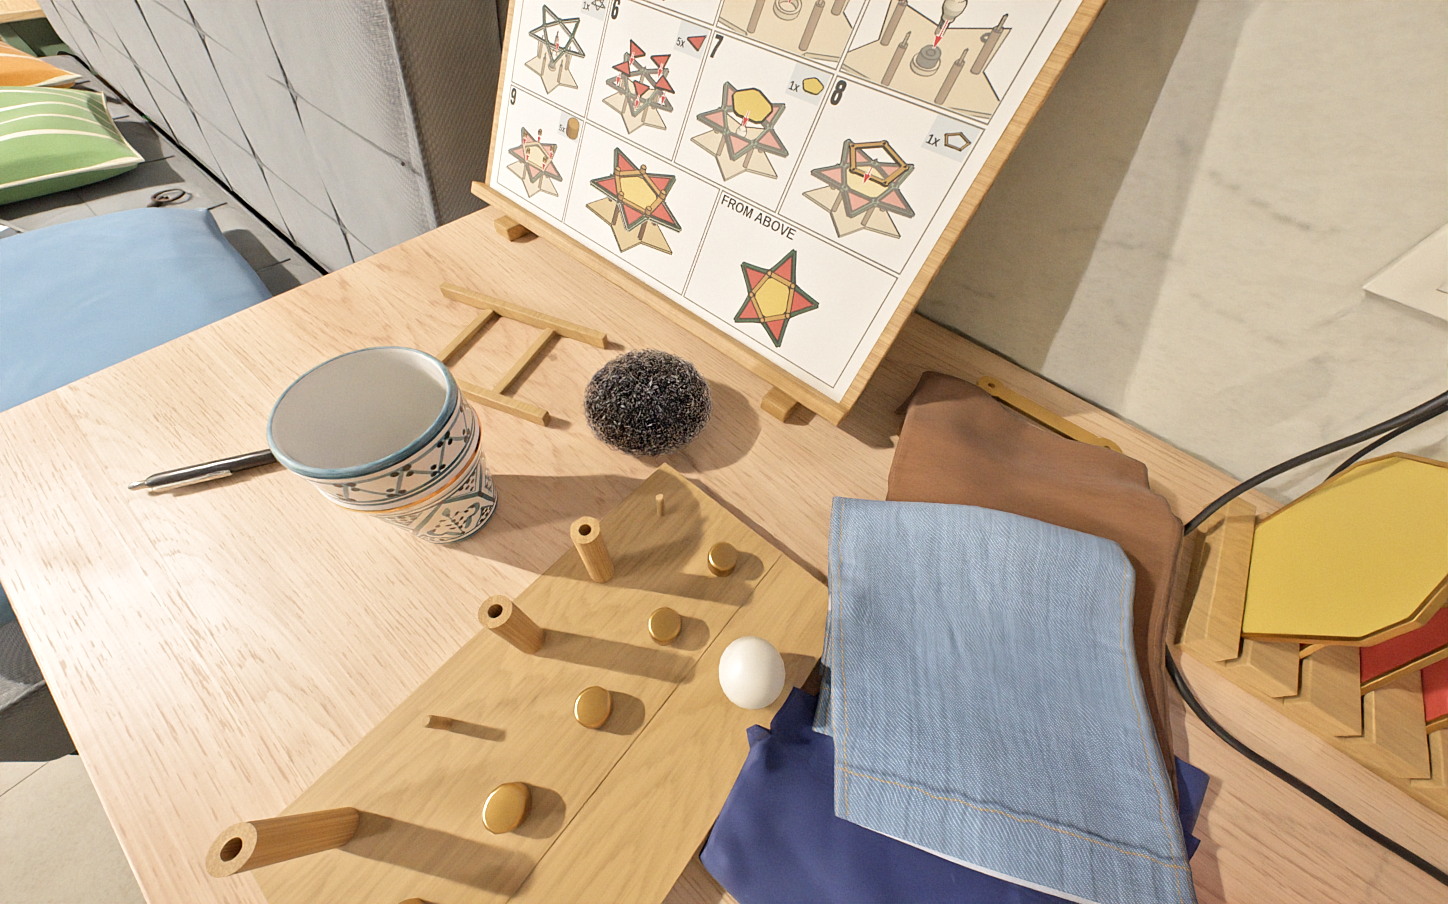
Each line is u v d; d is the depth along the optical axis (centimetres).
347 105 49.7
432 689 23.4
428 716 20.9
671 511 29.9
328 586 27.4
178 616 26.0
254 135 70.8
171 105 90.6
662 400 32.8
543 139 42.6
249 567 27.7
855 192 30.6
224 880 20.3
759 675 21.7
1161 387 37.6
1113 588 27.0
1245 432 35.9
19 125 86.3
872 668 24.6
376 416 26.3
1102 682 25.3
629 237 40.5
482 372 37.5
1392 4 21.9
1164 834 21.7
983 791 21.4
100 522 28.5
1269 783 25.4
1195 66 26.6
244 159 79.7
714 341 37.2
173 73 80.7
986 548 27.8
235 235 89.8
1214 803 24.7
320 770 22.7
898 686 24.1
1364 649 27.7
